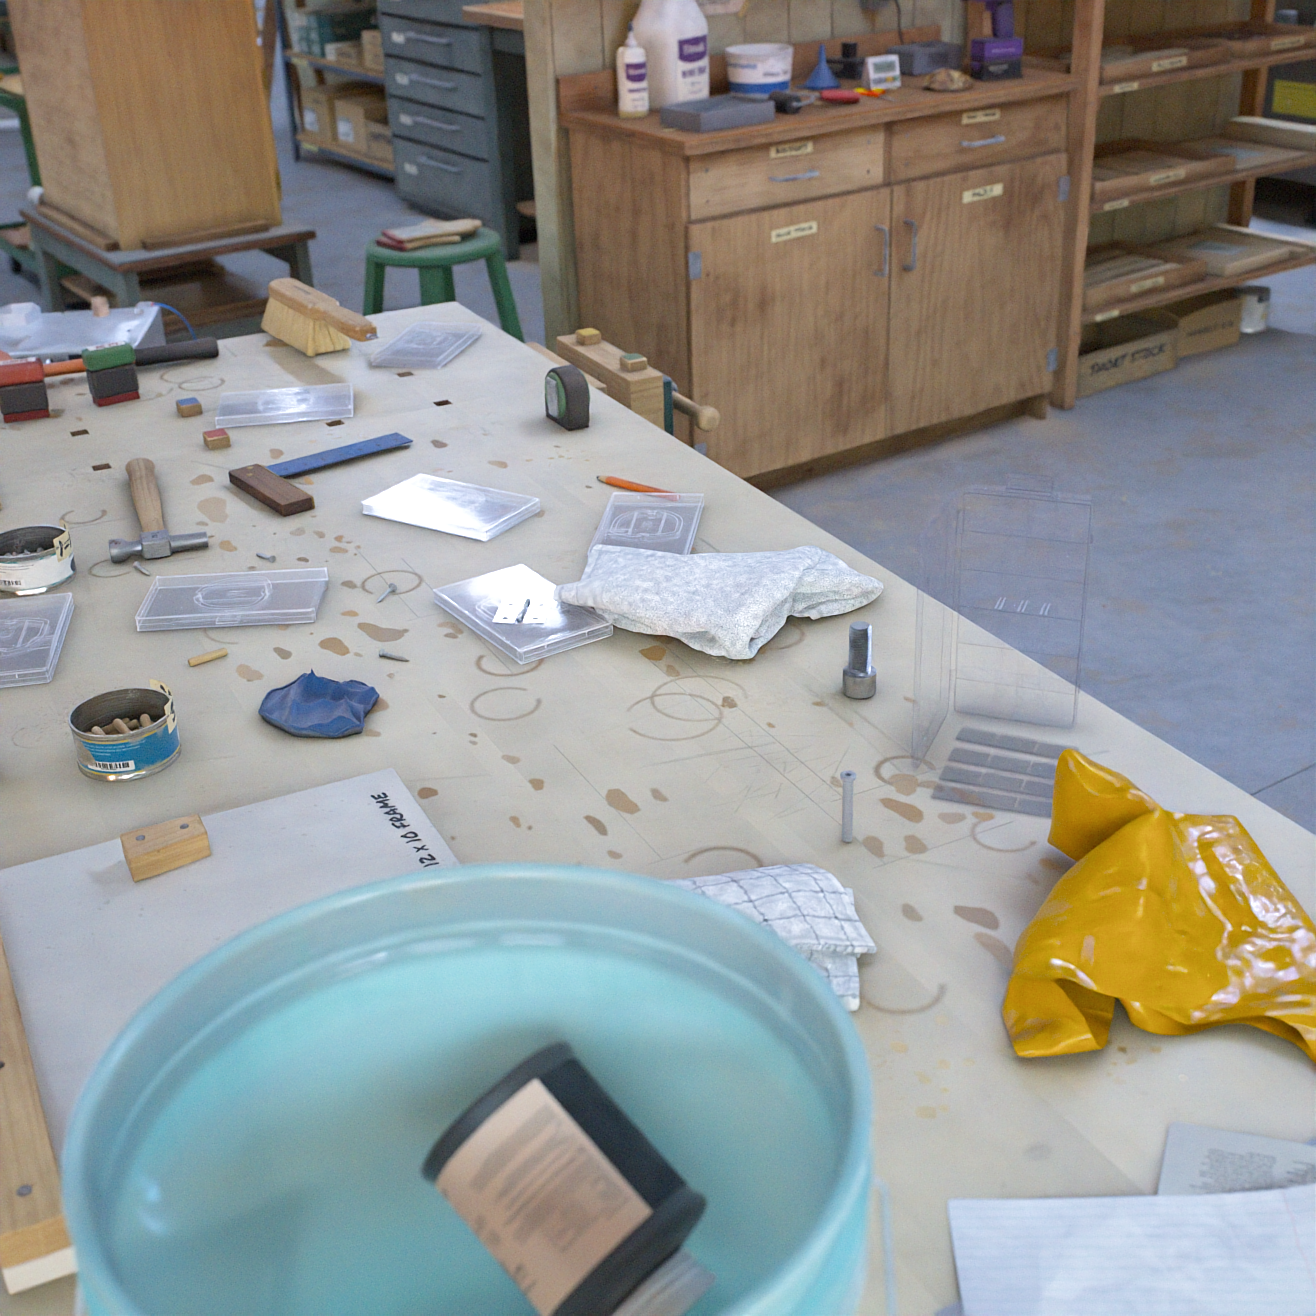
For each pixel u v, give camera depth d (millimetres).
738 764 1436
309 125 8314
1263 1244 945
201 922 1233
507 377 2404
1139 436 4567
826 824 1349
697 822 1359
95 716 1501
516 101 6494
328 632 1694
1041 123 4313
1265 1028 1107
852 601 1684
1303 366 5036
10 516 2004
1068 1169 1008
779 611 1652
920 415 4416
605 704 1539
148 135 4993
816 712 1511
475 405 2300
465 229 4172
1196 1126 1033
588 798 1397
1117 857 1167
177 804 1414
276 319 2613
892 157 4086
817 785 1402
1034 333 4541
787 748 1457
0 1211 953
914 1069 1091
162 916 1241
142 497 1983
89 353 2320
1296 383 4902
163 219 5103
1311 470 4303
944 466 4426
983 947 1201
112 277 5097
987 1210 980
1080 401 4836
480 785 1422
